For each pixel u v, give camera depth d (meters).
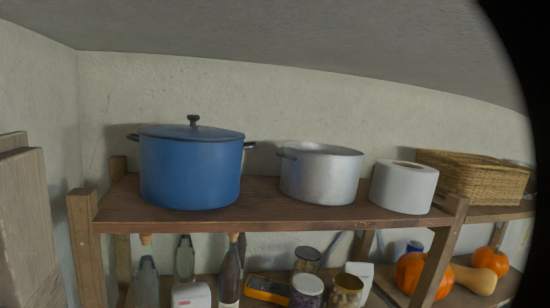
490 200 0.706
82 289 0.510
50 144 0.576
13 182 0.238
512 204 0.730
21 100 0.449
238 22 0.393
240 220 0.523
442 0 0.217
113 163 0.748
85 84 0.727
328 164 0.606
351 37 0.410
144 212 0.528
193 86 0.776
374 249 1.069
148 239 0.580
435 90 0.904
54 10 0.345
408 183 0.602
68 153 0.681
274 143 0.867
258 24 0.395
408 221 0.589
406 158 0.966
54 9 0.341
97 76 0.726
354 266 0.803
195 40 0.536
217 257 0.959
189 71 0.762
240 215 0.547
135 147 0.801
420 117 0.926
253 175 0.867
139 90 0.756
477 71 0.476
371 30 0.359
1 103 0.390
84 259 0.492
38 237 0.284
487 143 1.018
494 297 0.839
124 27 0.450
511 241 1.260
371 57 0.538
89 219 0.471
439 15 0.256
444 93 0.913
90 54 0.706
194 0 0.311
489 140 1.016
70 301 0.686
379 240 1.043
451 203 0.628
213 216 0.533
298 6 0.304
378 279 0.972
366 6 0.275
